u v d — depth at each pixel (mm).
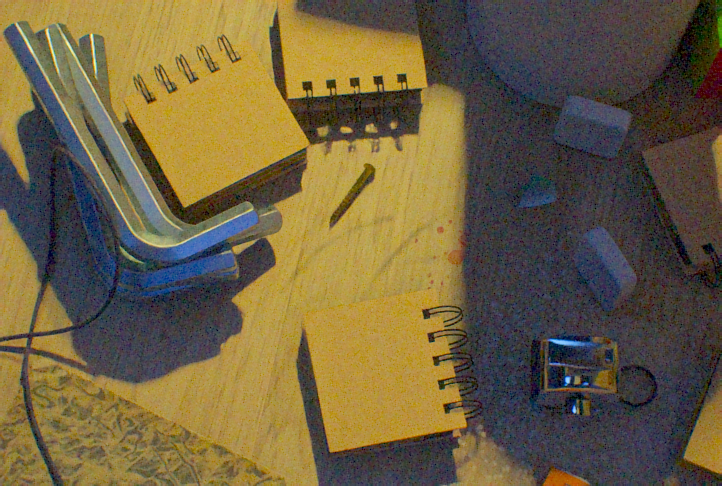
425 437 970
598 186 1036
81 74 1004
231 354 991
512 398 991
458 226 1023
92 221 966
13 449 957
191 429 975
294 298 1004
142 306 998
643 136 1048
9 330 989
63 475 953
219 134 1010
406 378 967
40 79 972
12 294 996
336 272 1010
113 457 958
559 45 984
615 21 950
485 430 984
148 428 964
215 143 1008
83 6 1058
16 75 1041
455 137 1042
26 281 999
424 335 975
